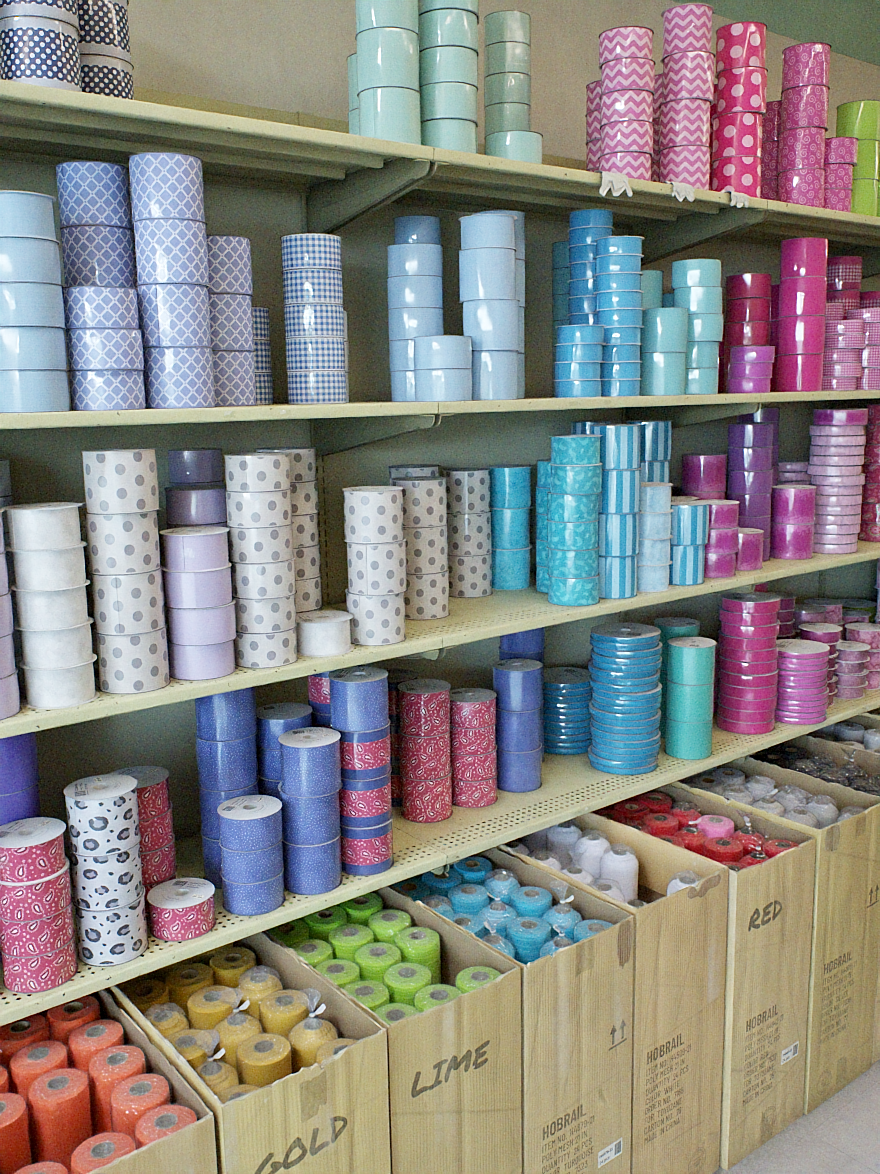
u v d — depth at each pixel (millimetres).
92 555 1787
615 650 2668
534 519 2943
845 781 3005
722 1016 2418
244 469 1906
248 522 1924
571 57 2987
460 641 2222
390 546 2095
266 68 2428
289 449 2091
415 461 2665
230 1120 1607
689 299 2612
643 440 2755
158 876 2025
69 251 1820
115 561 1774
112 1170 1497
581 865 2578
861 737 3377
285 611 1973
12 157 1986
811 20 3627
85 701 1771
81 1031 1843
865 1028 2800
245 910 2024
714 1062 2422
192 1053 1802
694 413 2909
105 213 1806
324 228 2332
